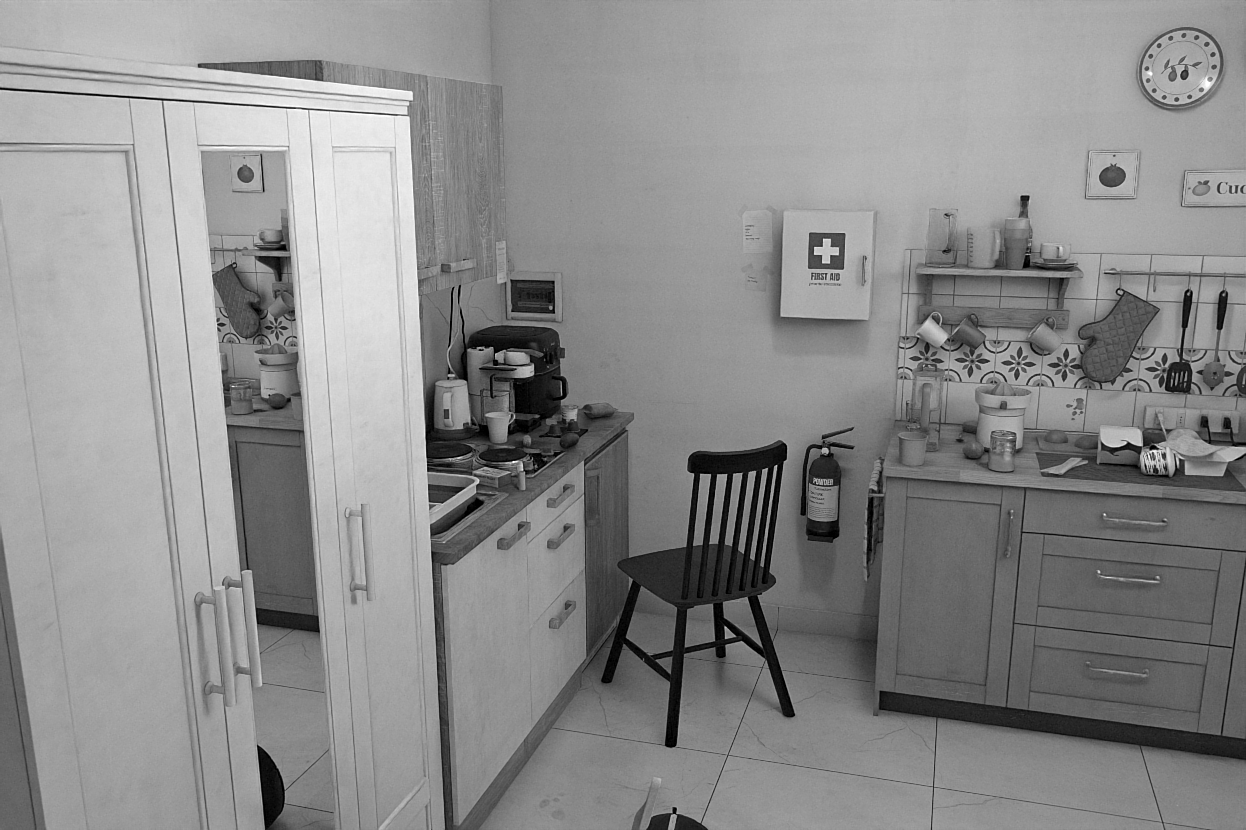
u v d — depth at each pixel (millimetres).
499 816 2985
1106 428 3268
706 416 4051
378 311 2283
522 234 4094
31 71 1386
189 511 1736
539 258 4097
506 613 2966
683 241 3922
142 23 2296
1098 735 3361
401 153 2312
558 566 3347
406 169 2338
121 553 1611
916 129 3607
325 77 2395
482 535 2725
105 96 1618
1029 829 2920
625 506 4018
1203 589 3115
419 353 2451
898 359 3798
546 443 3548
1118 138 3441
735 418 4020
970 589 3310
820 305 3697
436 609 2621
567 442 3463
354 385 2210
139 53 2293
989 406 3372
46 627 1472
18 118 1374
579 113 3923
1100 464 3286
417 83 2795
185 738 1778
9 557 1406
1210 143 3370
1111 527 3143
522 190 4054
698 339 3991
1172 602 3148
